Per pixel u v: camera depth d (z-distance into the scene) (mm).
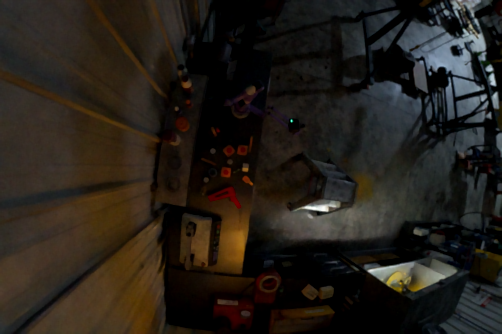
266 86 1712
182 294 1577
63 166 367
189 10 1118
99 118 520
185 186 1220
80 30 303
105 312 522
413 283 1937
